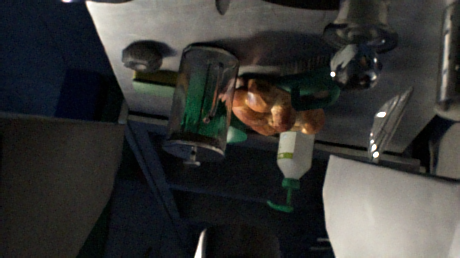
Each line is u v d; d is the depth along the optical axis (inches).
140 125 66.69
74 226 5.82
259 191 89.73
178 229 126.49
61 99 159.31
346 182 6.44
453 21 35.44
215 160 48.59
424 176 4.93
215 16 41.98
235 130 62.78
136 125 66.91
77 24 136.99
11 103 197.17
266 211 114.42
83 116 158.10
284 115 52.46
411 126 57.28
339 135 62.59
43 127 4.70
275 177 90.18
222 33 46.09
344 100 54.14
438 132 63.85
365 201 5.95
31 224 4.83
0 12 137.04
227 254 3.24
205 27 45.62
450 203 4.53
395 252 5.27
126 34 48.71
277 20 41.17
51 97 185.56
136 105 63.70
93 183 6.12
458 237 4.36
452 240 4.45
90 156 5.88
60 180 5.25
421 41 40.65
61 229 5.50
